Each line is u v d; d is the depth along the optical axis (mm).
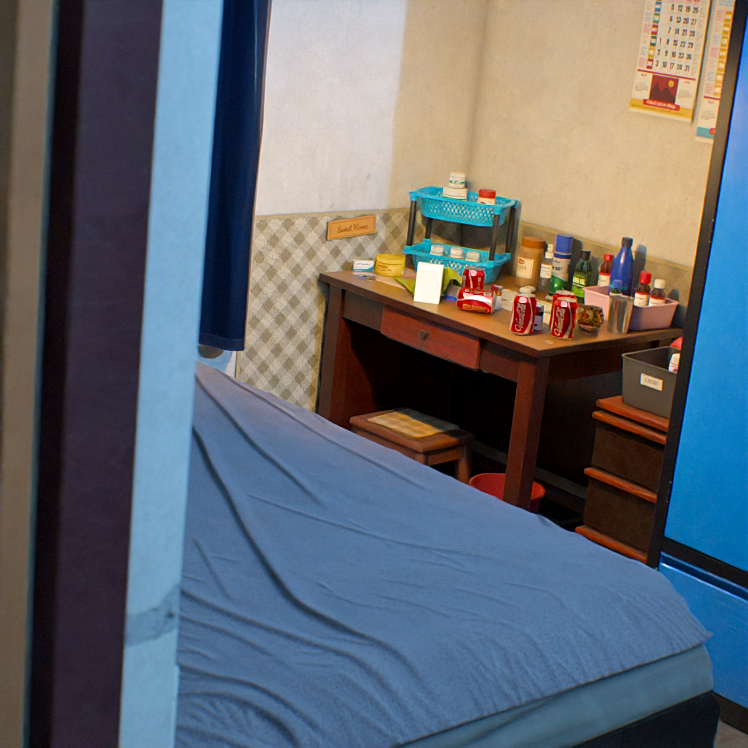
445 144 4996
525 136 4891
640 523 4193
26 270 1111
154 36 1137
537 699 2461
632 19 4516
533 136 4865
